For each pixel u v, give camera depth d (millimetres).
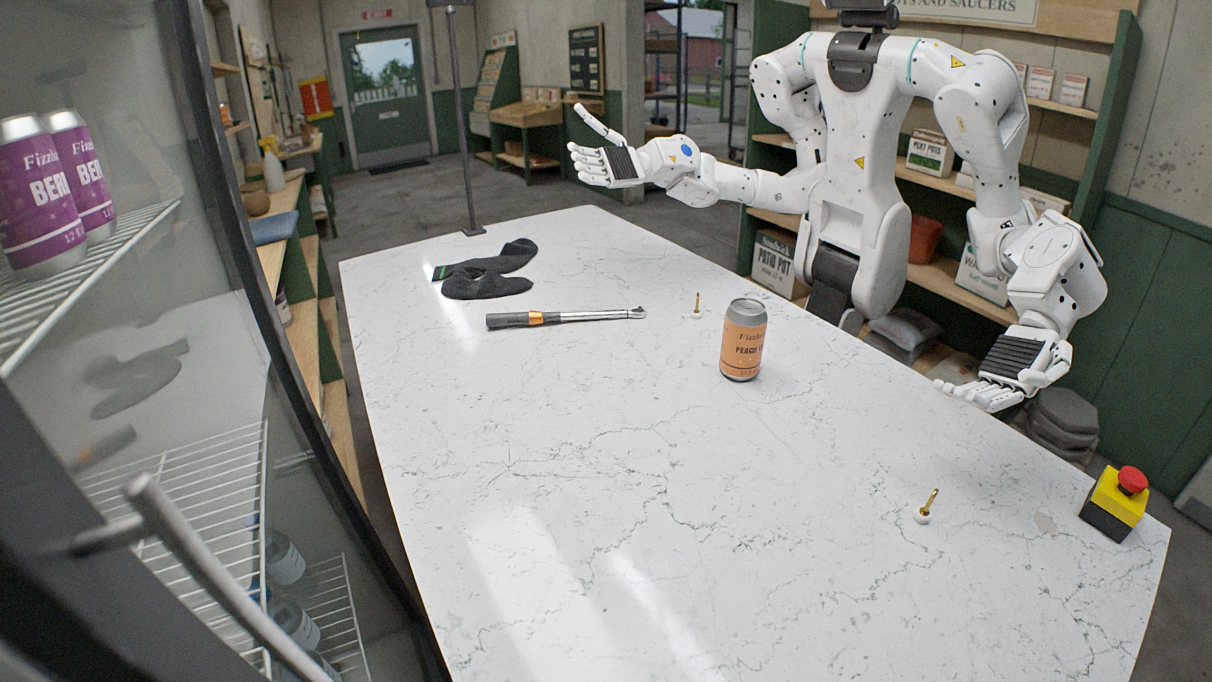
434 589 456
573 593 457
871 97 752
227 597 147
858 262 944
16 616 85
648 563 487
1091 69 1205
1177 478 1221
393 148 6978
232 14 2661
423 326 930
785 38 2167
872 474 575
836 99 821
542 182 5279
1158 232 1168
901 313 2090
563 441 653
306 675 187
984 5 1431
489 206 4524
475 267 1115
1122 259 1311
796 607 430
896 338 1996
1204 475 1092
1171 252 1141
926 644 374
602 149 891
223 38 2590
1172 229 1121
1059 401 1502
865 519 515
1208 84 880
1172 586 965
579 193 4809
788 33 2161
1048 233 472
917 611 406
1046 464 550
